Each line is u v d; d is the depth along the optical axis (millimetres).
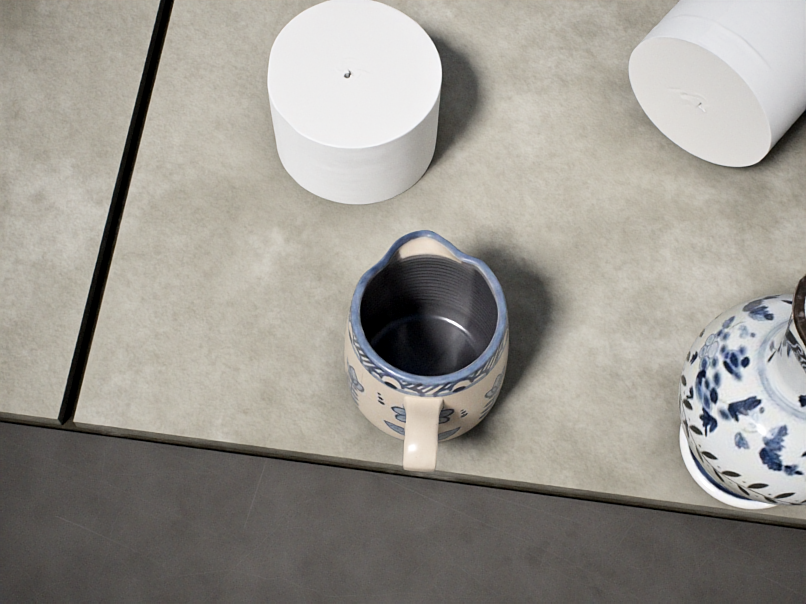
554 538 978
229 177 1076
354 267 1048
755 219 1071
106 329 1025
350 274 1046
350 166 1007
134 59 1116
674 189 1080
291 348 1022
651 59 1026
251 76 1113
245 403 1004
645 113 1106
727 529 983
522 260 1053
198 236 1056
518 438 998
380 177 1031
